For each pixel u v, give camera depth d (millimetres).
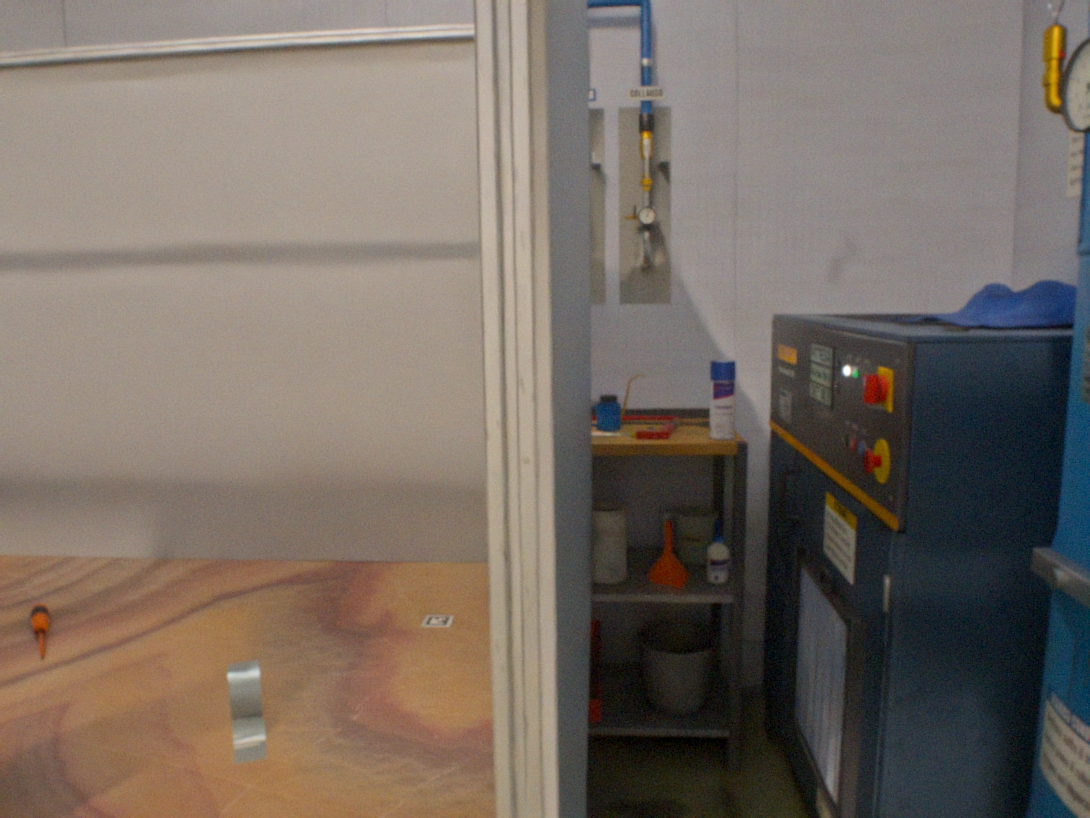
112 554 1737
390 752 986
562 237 395
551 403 304
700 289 2367
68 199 1626
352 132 1566
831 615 1582
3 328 1678
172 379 1667
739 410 2412
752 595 2494
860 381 1441
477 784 919
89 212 1627
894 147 2269
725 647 2526
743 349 2384
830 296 2344
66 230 1636
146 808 875
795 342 1922
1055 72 1026
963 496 1251
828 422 1647
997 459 1239
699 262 2356
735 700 2128
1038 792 1044
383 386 1638
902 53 2230
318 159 1579
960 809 1330
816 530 1756
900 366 1246
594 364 2422
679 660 2182
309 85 1559
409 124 1556
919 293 2325
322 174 1583
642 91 2209
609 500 2481
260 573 1630
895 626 1290
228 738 1019
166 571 1646
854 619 1511
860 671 1432
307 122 1570
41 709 1089
